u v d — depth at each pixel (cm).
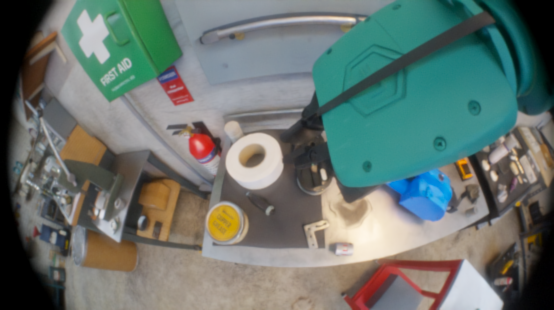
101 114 44.5
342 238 31.4
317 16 22.4
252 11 23.1
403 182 31.0
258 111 52.2
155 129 58.1
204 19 23.2
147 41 19.4
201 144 53.7
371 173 6.5
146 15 16.4
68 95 27.2
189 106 48.7
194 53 32.6
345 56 7.8
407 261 50.8
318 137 47.5
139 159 68.1
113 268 63.1
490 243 51.6
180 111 50.3
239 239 31.8
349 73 7.5
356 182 7.2
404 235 28.5
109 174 53.9
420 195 25.1
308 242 31.2
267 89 44.5
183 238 109.8
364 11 21.3
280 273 91.4
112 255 66.3
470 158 37.4
